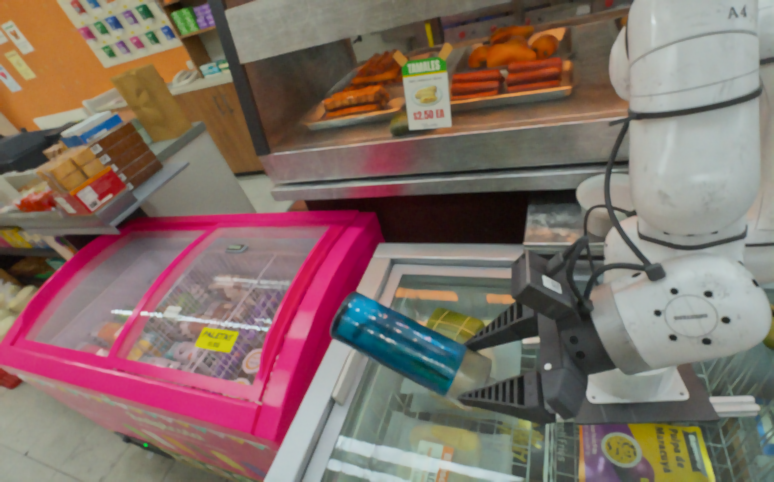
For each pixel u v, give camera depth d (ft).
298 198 3.548
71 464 5.726
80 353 3.517
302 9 2.695
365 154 3.071
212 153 6.573
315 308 2.871
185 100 10.564
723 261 0.878
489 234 3.629
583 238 0.938
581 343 1.037
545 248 2.473
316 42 2.766
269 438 2.445
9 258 7.266
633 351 0.950
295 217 4.003
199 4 9.806
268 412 2.525
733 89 0.830
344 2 2.573
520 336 1.339
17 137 6.625
